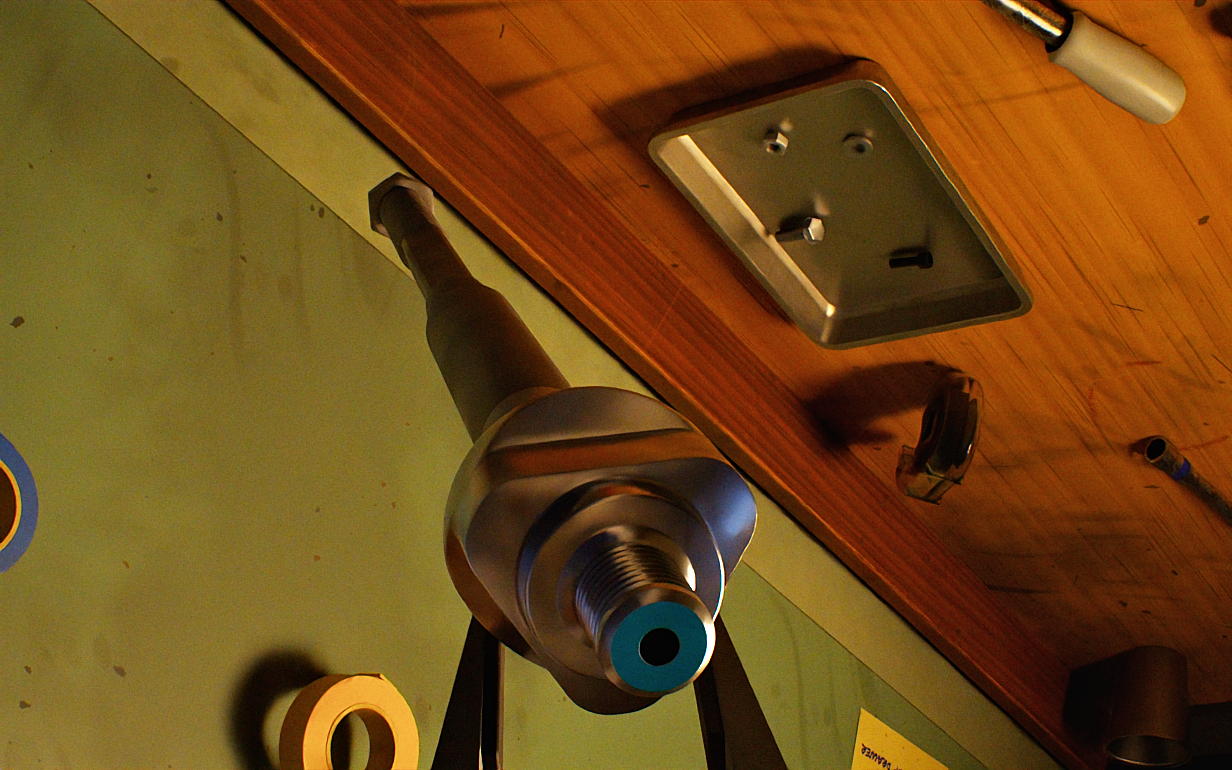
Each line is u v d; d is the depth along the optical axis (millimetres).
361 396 813
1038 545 1198
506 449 184
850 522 1126
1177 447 1047
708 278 1017
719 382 1034
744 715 187
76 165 704
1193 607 1222
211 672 713
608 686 183
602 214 973
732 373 1047
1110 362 989
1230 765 3281
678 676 162
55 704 649
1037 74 803
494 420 222
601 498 172
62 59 706
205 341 744
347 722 768
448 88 887
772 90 849
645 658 162
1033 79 806
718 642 204
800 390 1099
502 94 916
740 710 188
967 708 1273
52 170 693
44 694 646
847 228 940
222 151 770
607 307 960
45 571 658
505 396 224
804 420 1103
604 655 160
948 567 1224
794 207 935
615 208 980
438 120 877
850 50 822
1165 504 1109
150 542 701
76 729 655
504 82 907
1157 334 954
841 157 889
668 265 1016
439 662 821
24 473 607
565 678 182
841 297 997
